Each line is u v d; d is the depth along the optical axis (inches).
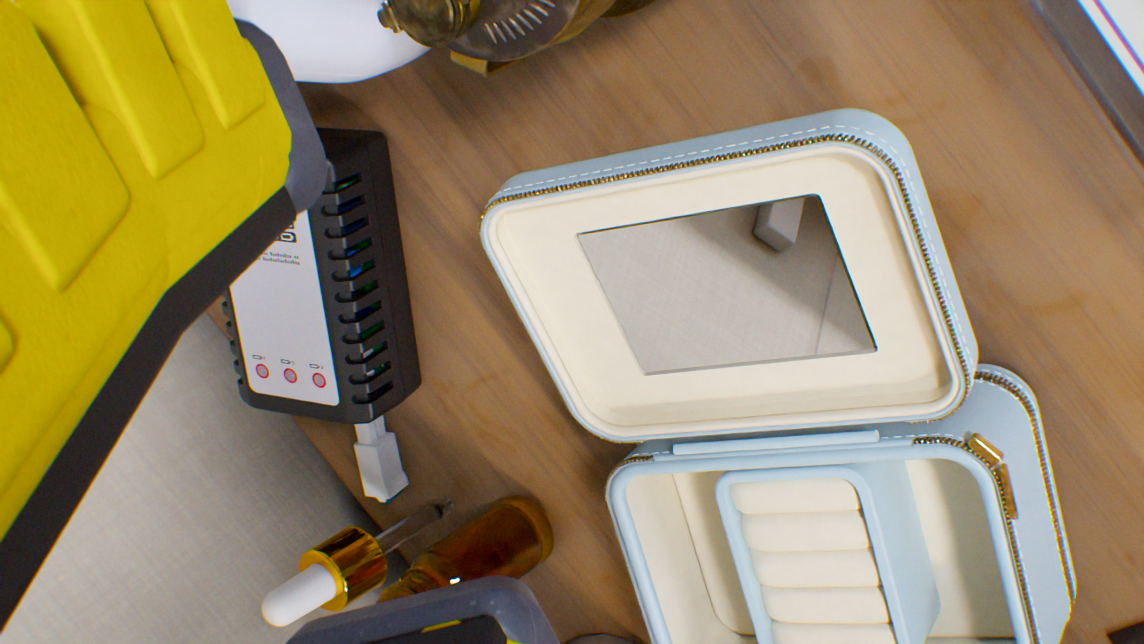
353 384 17.24
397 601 4.54
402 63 14.80
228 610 18.15
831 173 12.09
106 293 2.60
